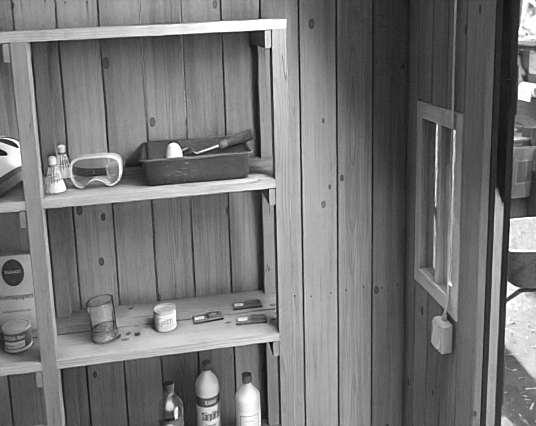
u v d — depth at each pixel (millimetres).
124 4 2016
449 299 1971
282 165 1851
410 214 2268
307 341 2330
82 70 2030
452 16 1852
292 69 2143
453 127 1877
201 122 2123
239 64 2110
